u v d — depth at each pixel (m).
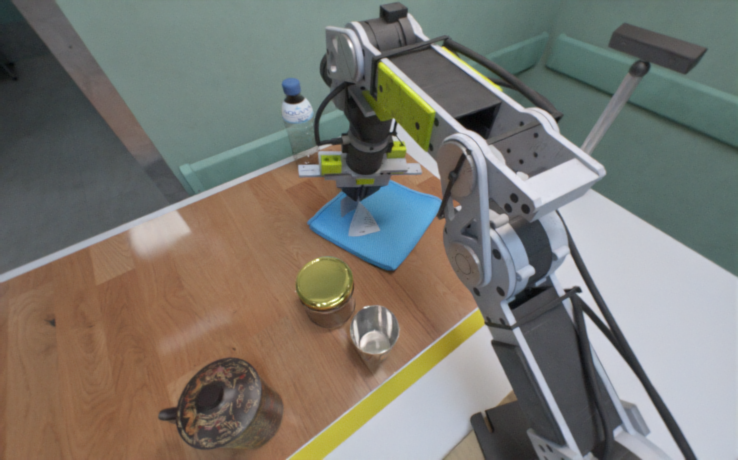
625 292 0.537
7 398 0.433
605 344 0.482
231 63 0.653
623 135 1.220
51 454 0.394
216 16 0.587
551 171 0.198
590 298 0.530
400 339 0.484
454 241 0.261
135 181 1.935
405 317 0.507
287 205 0.663
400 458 0.393
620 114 1.195
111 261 0.575
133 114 0.609
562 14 1.197
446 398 0.435
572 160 0.205
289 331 0.492
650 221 1.285
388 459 0.392
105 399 0.432
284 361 0.464
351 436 0.408
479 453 0.388
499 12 1.022
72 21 0.484
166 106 0.633
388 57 0.278
